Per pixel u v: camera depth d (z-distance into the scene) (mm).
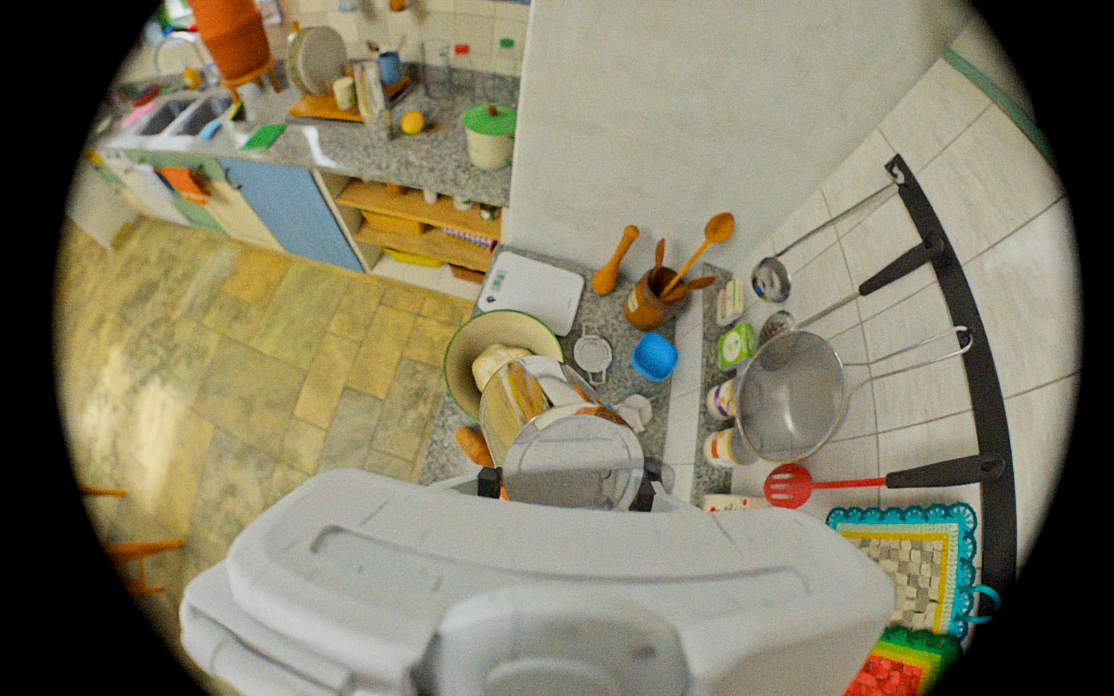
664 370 761
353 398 1401
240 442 1161
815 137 405
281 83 992
